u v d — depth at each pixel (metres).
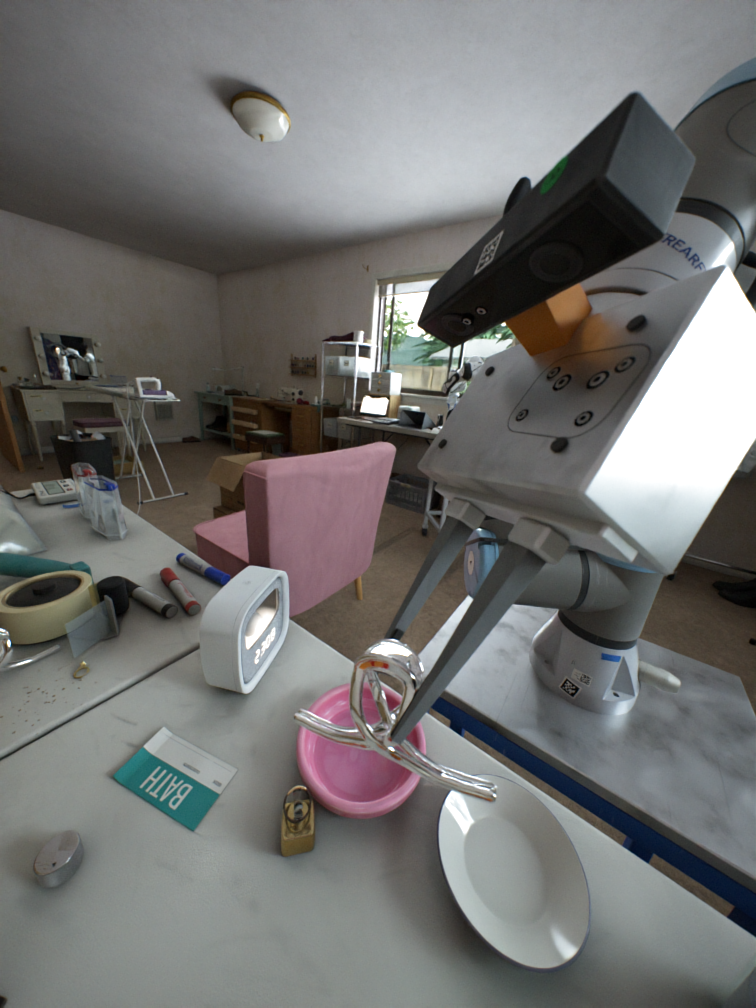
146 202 2.978
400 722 0.149
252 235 3.517
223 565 1.339
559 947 0.216
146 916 0.229
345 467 1.204
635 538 0.115
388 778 0.312
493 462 0.152
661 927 0.241
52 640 0.446
